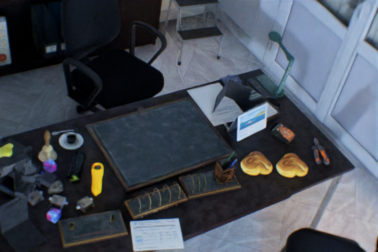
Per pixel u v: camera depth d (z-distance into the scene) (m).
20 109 3.845
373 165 3.854
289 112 3.068
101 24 3.421
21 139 2.637
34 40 4.165
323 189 3.723
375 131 3.780
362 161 3.935
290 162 2.718
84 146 2.664
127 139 2.717
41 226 2.308
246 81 3.210
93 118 2.809
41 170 2.520
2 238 2.241
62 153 2.612
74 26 3.231
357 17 3.621
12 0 3.678
